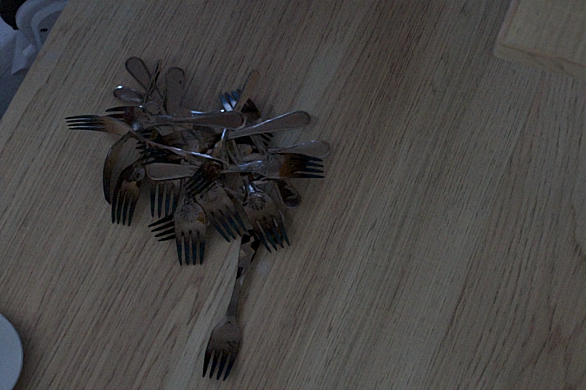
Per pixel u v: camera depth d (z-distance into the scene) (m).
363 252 1.228
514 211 1.243
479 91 1.294
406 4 1.335
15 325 1.202
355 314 1.204
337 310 1.205
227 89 1.297
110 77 1.304
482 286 1.214
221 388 1.177
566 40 0.702
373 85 1.298
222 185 1.238
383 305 1.207
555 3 0.711
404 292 1.212
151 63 1.310
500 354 1.187
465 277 1.217
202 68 1.307
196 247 1.217
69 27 1.327
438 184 1.255
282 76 1.303
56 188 1.256
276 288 1.214
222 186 1.238
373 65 1.307
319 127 1.280
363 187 1.254
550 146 1.270
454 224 1.238
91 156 1.269
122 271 1.222
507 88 1.296
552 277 1.217
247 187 1.231
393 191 1.252
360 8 1.333
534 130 1.277
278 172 1.229
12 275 1.221
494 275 1.218
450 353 1.188
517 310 1.204
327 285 1.215
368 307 1.206
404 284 1.215
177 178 1.231
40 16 1.525
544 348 1.189
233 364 1.186
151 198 1.229
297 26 1.325
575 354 1.187
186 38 1.321
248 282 1.217
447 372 1.181
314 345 1.192
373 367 1.184
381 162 1.265
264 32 1.323
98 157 1.269
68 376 1.182
